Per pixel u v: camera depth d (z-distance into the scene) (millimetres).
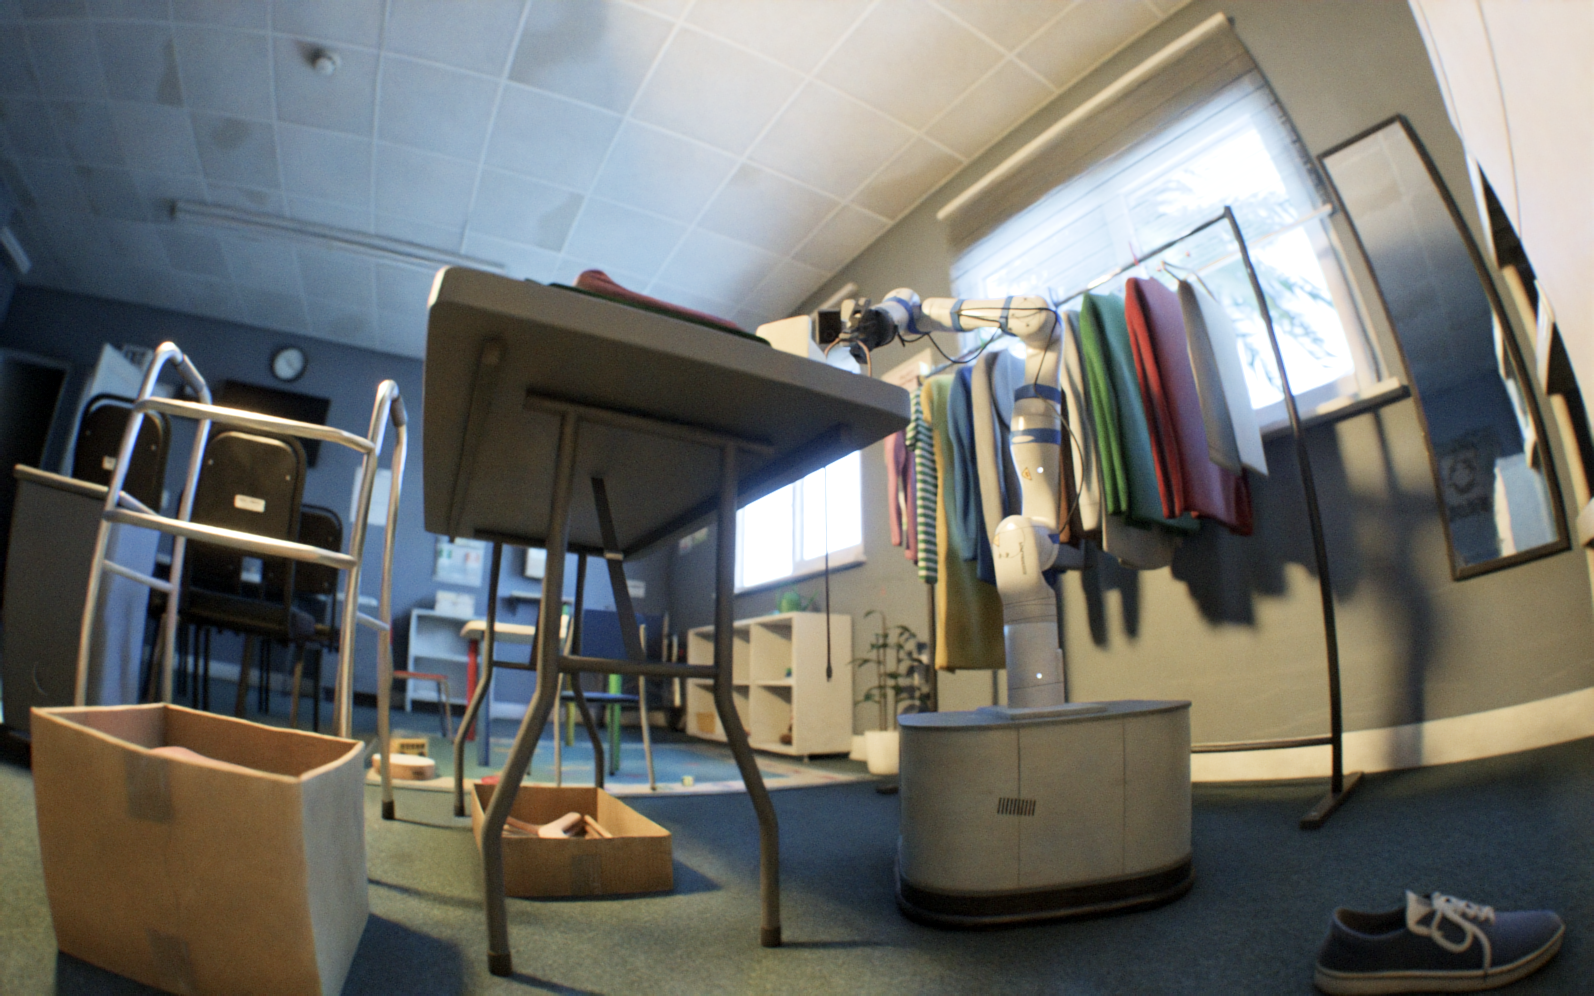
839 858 1167
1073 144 2393
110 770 275
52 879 194
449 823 1146
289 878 350
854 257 3740
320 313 3845
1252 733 1489
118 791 273
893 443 2208
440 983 467
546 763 2244
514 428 863
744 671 3712
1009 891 748
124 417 1072
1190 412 1440
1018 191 2594
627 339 654
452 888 764
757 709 3225
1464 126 398
